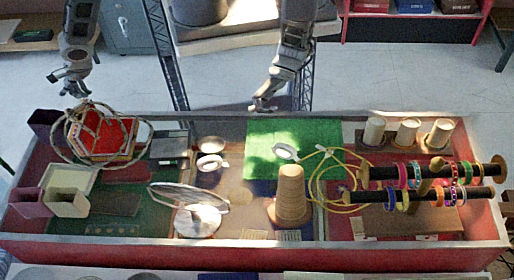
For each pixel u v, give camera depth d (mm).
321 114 1382
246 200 1435
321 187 1498
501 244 1070
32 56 3023
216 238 1376
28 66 2951
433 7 2814
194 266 1238
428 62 2842
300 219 1122
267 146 1298
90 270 1212
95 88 2775
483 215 1192
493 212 1131
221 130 2272
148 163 1270
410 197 1026
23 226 1270
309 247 1088
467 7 2707
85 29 1004
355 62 2859
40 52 3049
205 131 2271
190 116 1401
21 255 1233
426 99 2620
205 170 1240
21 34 2858
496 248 1076
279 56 1193
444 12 2741
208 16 1239
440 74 2763
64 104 2690
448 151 1256
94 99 2709
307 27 1018
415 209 1085
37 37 2844
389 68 2812
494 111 2540
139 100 2689
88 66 1106
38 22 3033
